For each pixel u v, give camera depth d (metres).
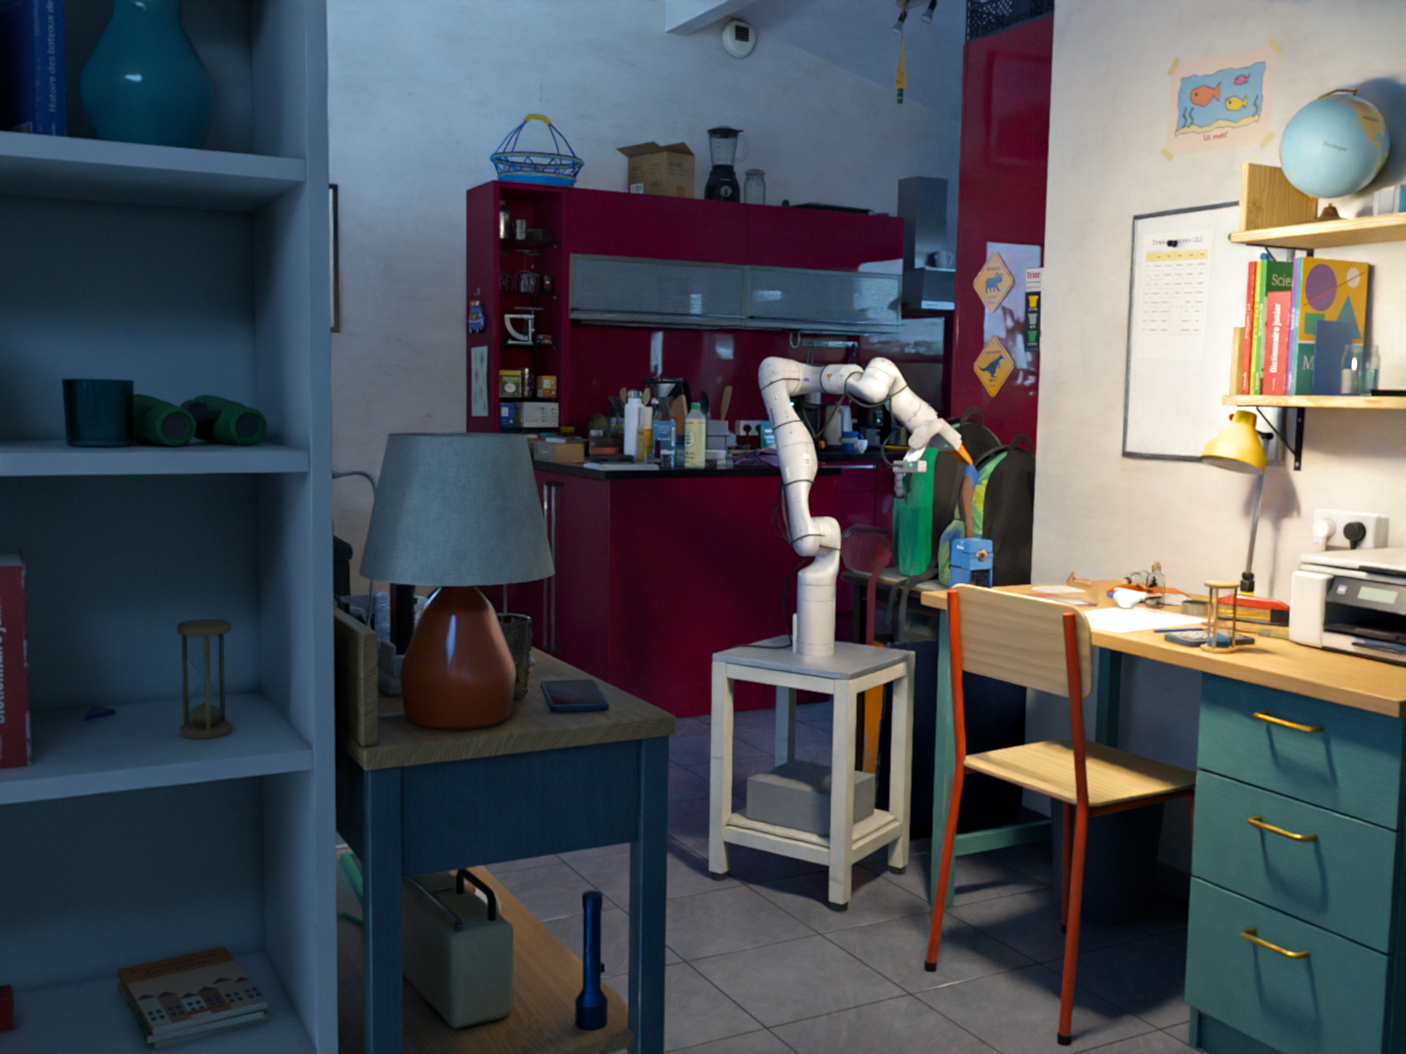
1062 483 3.580
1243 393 2.792
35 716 1.588
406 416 6.005
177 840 1.706
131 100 1.409
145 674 1.669
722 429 5.787
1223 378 3.093
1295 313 2.675
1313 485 2.907
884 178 7.067
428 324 6.012
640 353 6.502
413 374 6.002
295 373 1.487
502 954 1.700
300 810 1.538
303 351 1.447
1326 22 2.844
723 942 2.963
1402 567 2.349
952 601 2.725
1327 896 2.235
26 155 1.285
